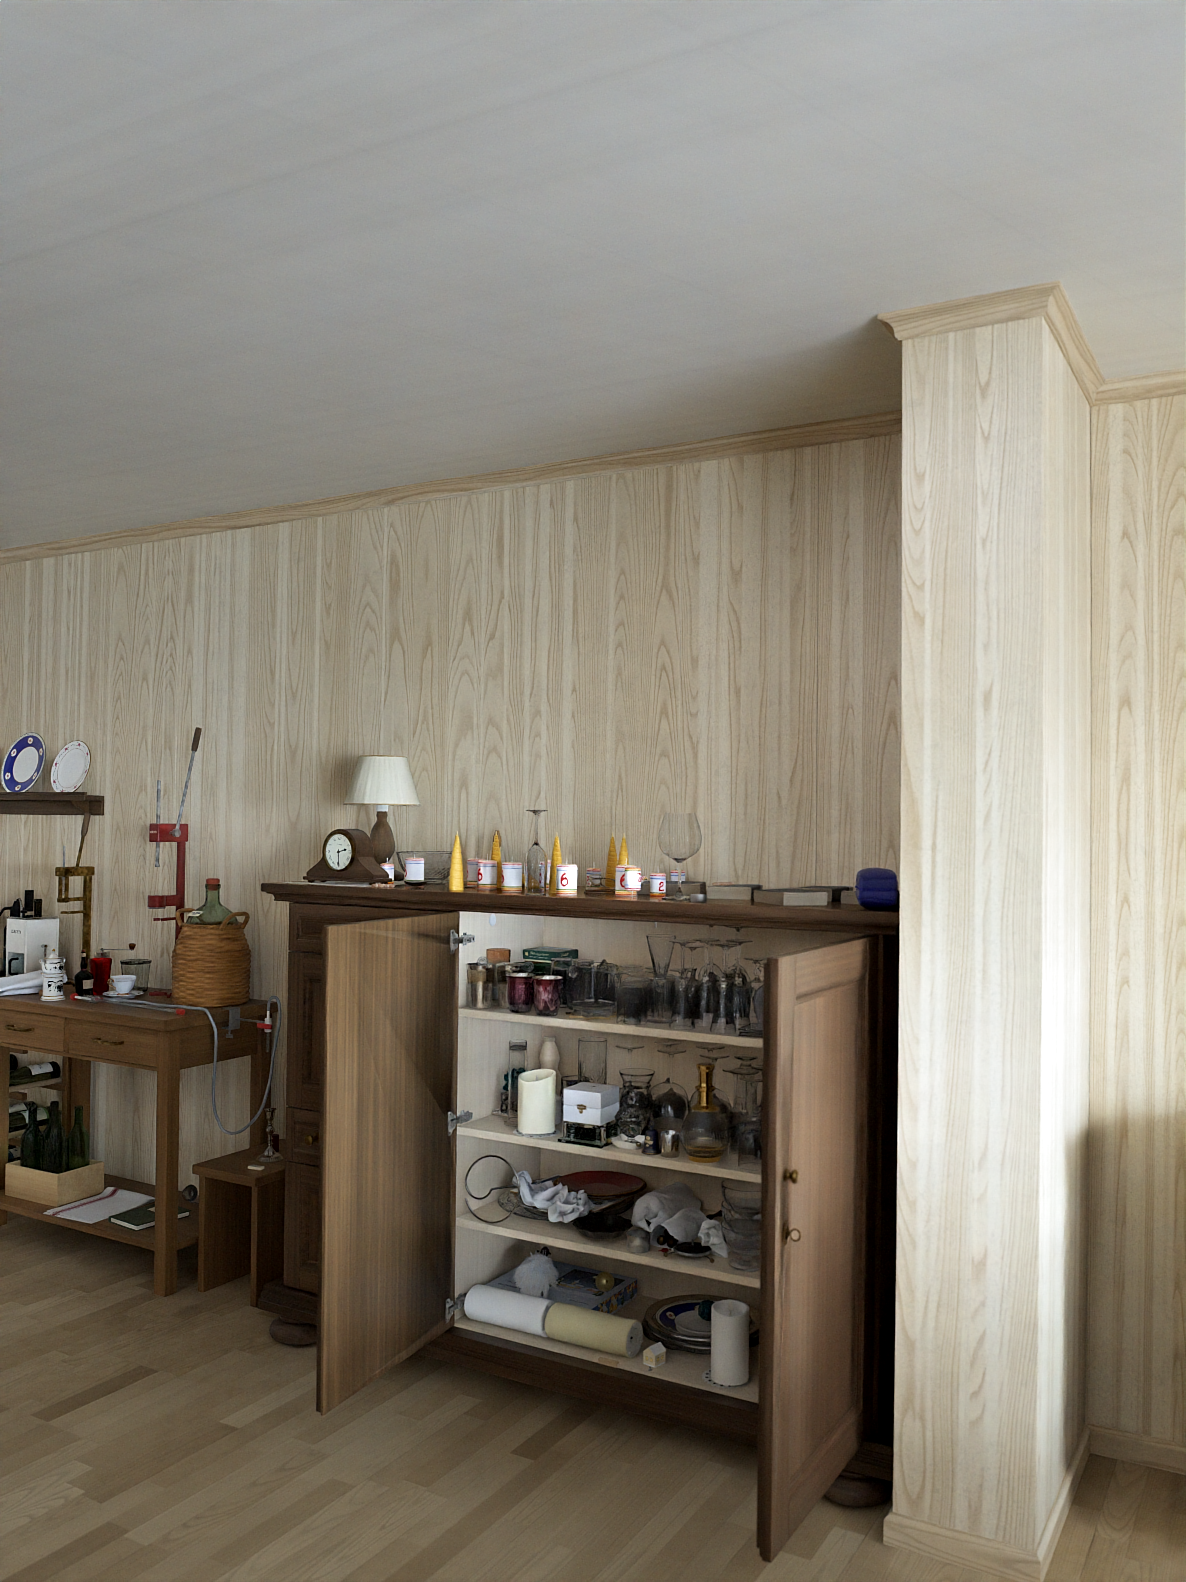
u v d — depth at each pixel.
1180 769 2.909
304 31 1.690
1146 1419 2.903
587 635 3.712
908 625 2.610
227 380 3.064
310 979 3.566
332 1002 2.825
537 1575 2.447
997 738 2.514
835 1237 2.569
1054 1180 2.587
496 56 1.744
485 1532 2.596
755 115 1.884
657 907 2.987
